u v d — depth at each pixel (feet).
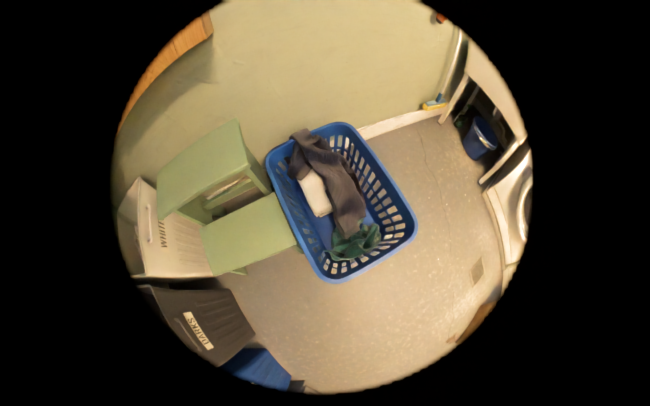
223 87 1.279
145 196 1.212
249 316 2.157
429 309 1.996
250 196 2.966
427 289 2.166
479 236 2.356
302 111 2.073
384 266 2.417
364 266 1.671
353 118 2.606
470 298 1.853
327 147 2.488
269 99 1.695
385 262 2.440
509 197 1.817
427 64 1.887
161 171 1.367
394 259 2.443
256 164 2.034
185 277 1.522
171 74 0.768
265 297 2.311
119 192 1.057
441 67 1.986
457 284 2.081
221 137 1.426
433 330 1.757
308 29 1.082
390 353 1.695
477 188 2.738
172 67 0.711
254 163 1.928
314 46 1.294
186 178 1.294
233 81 1.283
